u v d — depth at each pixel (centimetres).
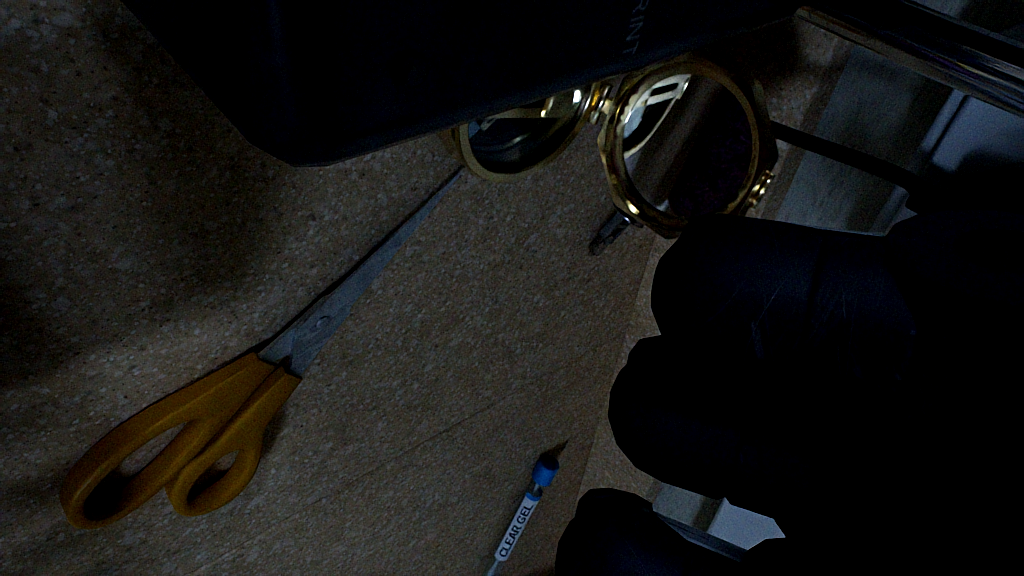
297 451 39.1
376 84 12.5
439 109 13.7
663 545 11.0
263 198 28.4
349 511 45.9
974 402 7.6
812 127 38.9
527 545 68.7
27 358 26.7
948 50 16.8
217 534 39.1
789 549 11.2
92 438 30.4
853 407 8.5
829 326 8.0
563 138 33.6
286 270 31.2
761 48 38.1
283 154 12.8
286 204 29.2
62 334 26.9
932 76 17.4
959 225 8.4
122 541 35.1
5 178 22.8
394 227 33.5
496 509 59.6
